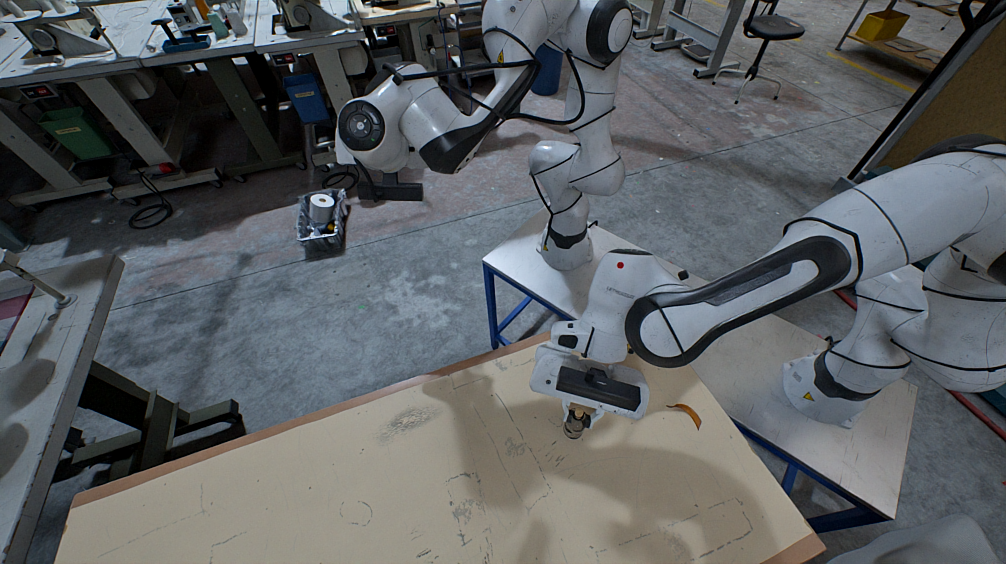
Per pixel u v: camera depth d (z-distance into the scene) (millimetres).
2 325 920
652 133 2835
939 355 633
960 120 1838
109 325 1823
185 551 636
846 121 2912
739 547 631
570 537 642
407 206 2345
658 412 773
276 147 2409
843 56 3654
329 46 2053
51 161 2171
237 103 2162
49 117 1970
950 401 1550
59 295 944
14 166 2656
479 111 621
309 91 2170
